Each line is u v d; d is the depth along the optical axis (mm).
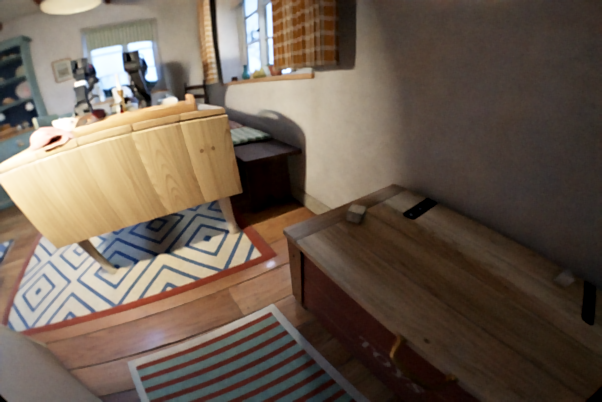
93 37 1404
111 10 1264
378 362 370
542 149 303
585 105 189
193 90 2392
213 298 743
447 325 246
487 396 122
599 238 213
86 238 607
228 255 960
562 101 228
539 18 173
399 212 535
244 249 998
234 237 1077
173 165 691
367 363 427
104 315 588
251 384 435
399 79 538
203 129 685
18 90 1107
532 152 325
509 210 411
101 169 549
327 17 504
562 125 247
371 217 521
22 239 910
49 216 489
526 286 271
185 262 907
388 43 500
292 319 668
